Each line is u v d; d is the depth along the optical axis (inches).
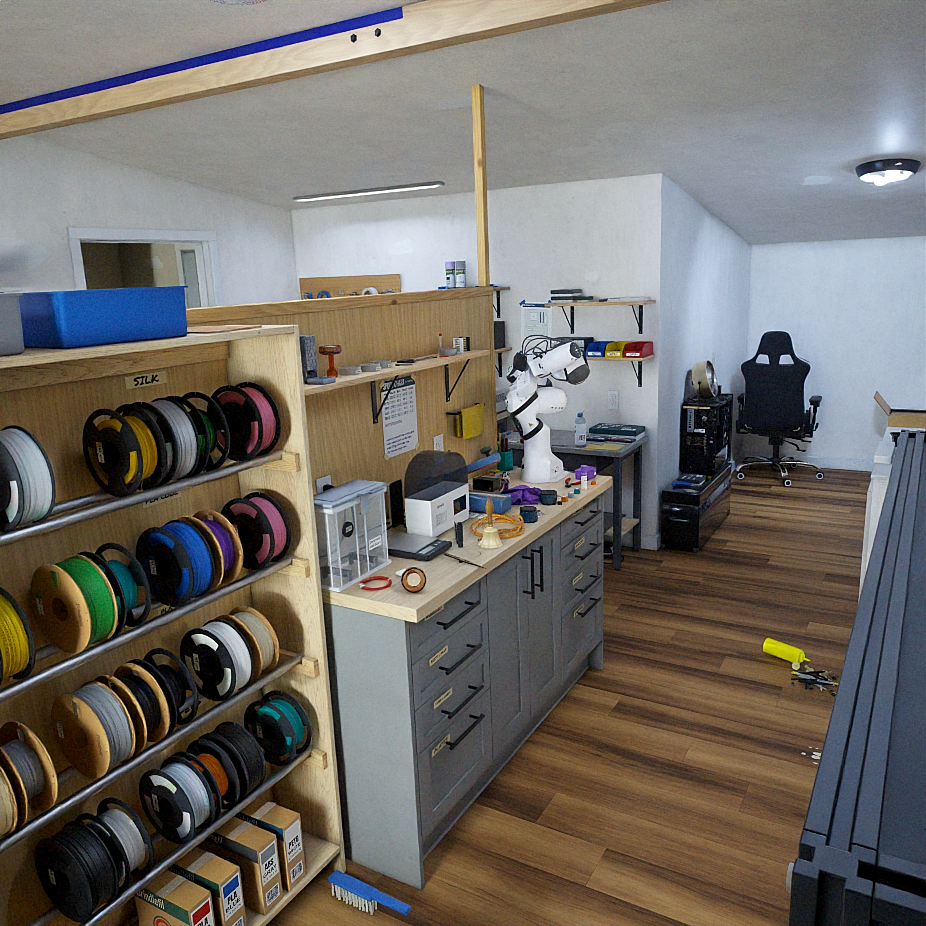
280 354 81.79
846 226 231.14
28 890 71.49
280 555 85.38
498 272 203.81
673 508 196.28
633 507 196.26
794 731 120.36
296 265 236.56
